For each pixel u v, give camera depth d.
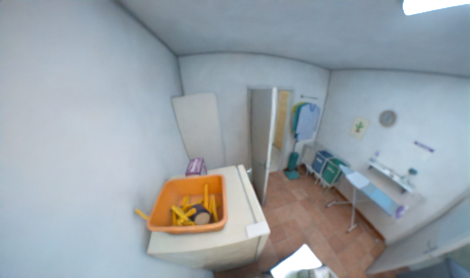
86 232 0.145
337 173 1.764
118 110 0.340
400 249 0.644
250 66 1.423
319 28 0.557
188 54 1.114
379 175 1.240
